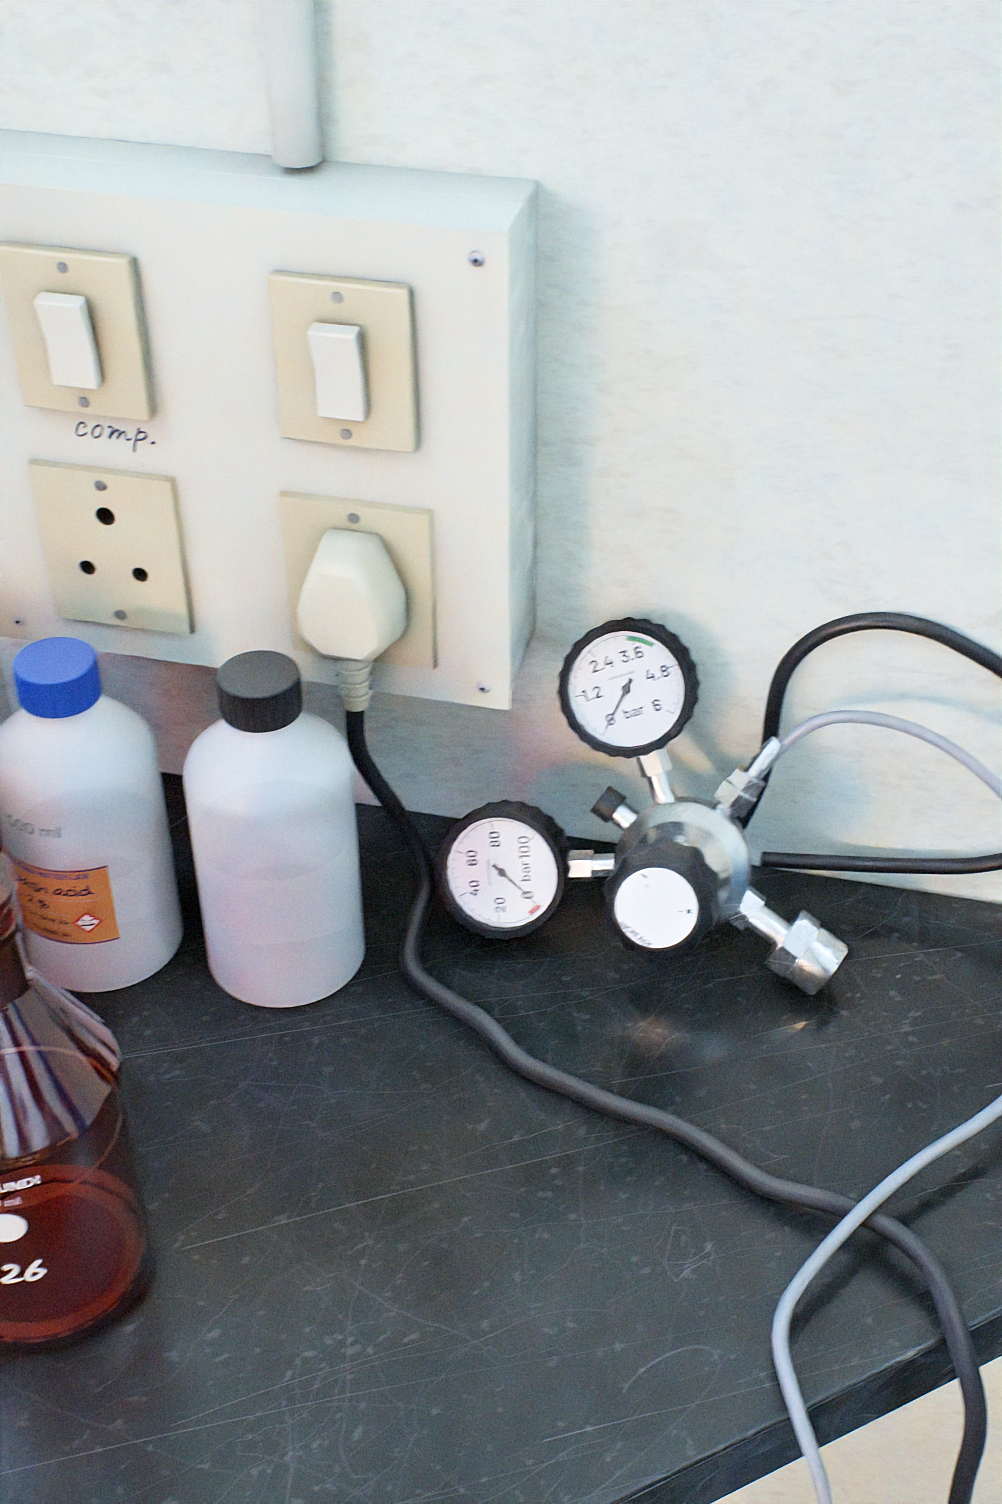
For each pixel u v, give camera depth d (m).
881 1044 0.866
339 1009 0.884
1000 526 0.821
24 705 0.818
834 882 0.952
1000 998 0.889
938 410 0.795
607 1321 0.750
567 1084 0.837
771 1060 0.858
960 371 0.783
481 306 0.748
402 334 0.756
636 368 0.817
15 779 0.822
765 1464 0.729
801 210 0.759
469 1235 0.783
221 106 0.791
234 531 0.842
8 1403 0.723
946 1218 0.790
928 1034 0.871
